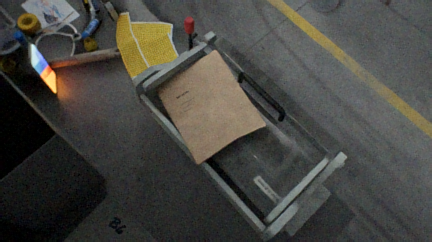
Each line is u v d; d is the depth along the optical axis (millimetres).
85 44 1106
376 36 2243
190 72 1002
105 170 980
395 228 1771
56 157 706
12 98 781
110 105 1060
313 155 895
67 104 1057
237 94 961
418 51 2206
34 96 1065
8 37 1129
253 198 898
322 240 921
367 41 2226
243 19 2269
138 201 948
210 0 2324
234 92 965
